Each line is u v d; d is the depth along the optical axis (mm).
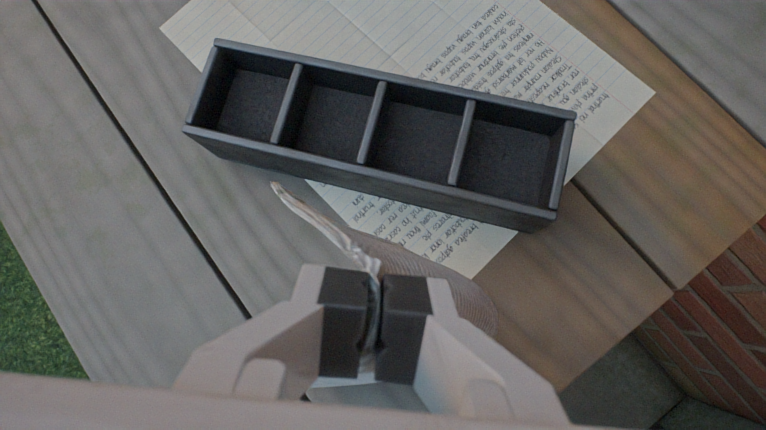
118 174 298
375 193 269
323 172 250
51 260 290
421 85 238
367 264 93
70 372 1130
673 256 258
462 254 268
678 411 973
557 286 260
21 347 1154
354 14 307
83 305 282
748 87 274
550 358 252
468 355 70
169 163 296
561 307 257
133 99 308
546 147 252
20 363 1146
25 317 1170
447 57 294
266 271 276
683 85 277
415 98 253
